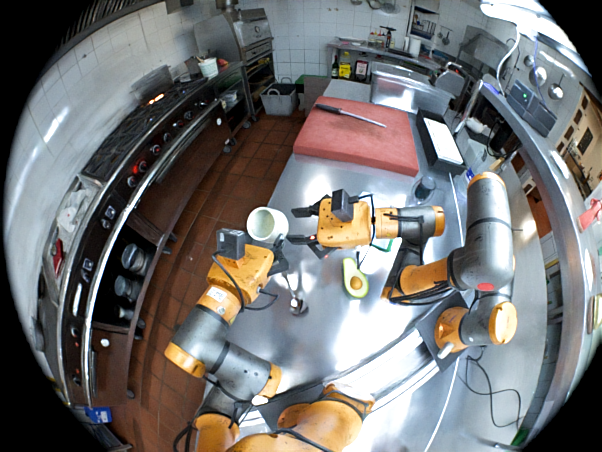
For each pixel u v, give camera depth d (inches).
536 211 64.44
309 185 26.78
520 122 12.28
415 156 27.91
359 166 28.73
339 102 36.13
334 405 6.80
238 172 72.33
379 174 27.98
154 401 27.05
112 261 42.74
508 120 14.36
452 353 13.76
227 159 76.49
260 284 12.37
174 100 39.70
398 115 34.44
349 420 5.82
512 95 13.91
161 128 37.33
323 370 15.50
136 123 36.25
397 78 32.34
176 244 56.68
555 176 7.69
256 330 17.51
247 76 67.90
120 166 28.16
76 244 17.94
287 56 79.72
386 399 12.30
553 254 35.59
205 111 52.73
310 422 5.02
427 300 18.74
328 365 15.77
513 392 8.45
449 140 28.96
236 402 6.59
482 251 6.51
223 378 7.11
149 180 38.59
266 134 84.48
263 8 53.14
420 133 33.55
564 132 24.73
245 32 50.57
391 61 69.80
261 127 87.74
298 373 15.32
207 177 71.58
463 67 96.89
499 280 5.70
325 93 42.03
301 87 82.20
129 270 42.00
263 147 79.59
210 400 6.50
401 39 57.68
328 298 19.37
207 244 57.04
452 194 26.42
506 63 52.93
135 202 35.25
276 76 91.78
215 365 7.13
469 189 9.58
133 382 28.47
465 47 70.42
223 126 64.94
